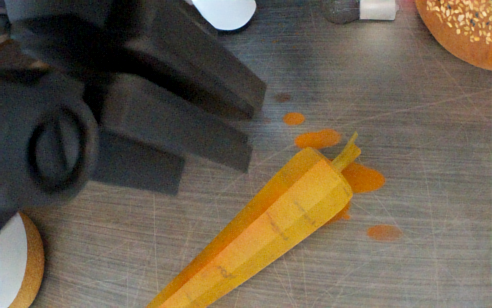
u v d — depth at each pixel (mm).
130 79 51
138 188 65
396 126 208
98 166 56
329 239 196
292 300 189
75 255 234
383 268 182
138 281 215
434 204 186
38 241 233
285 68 243
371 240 189
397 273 179
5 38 361
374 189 198
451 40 188
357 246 190
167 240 220
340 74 230
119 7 51
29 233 227
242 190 219
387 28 234
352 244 191
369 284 181
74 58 62
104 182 58
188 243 216
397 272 179
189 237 217
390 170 200
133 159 63
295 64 242
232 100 73
